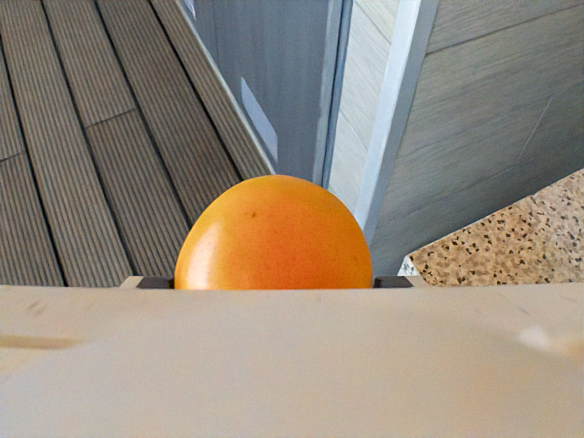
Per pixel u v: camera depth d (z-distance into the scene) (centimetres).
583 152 126.4
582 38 82.3
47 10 176.1
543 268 32.4
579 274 32.2
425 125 81.8
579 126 111.8
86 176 144.9
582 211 34.3
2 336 10.7
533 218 34.0
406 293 13.9
